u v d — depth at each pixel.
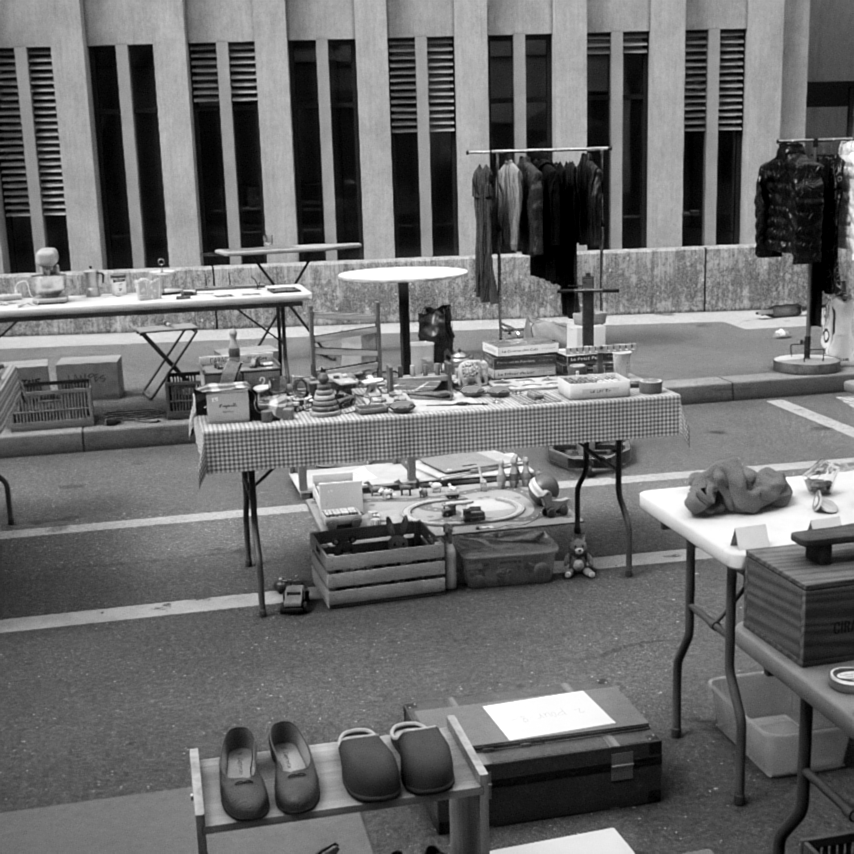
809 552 2.373
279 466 4.405
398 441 4.486
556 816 3.146
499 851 2.411
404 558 4.680
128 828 3.149
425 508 5.910
